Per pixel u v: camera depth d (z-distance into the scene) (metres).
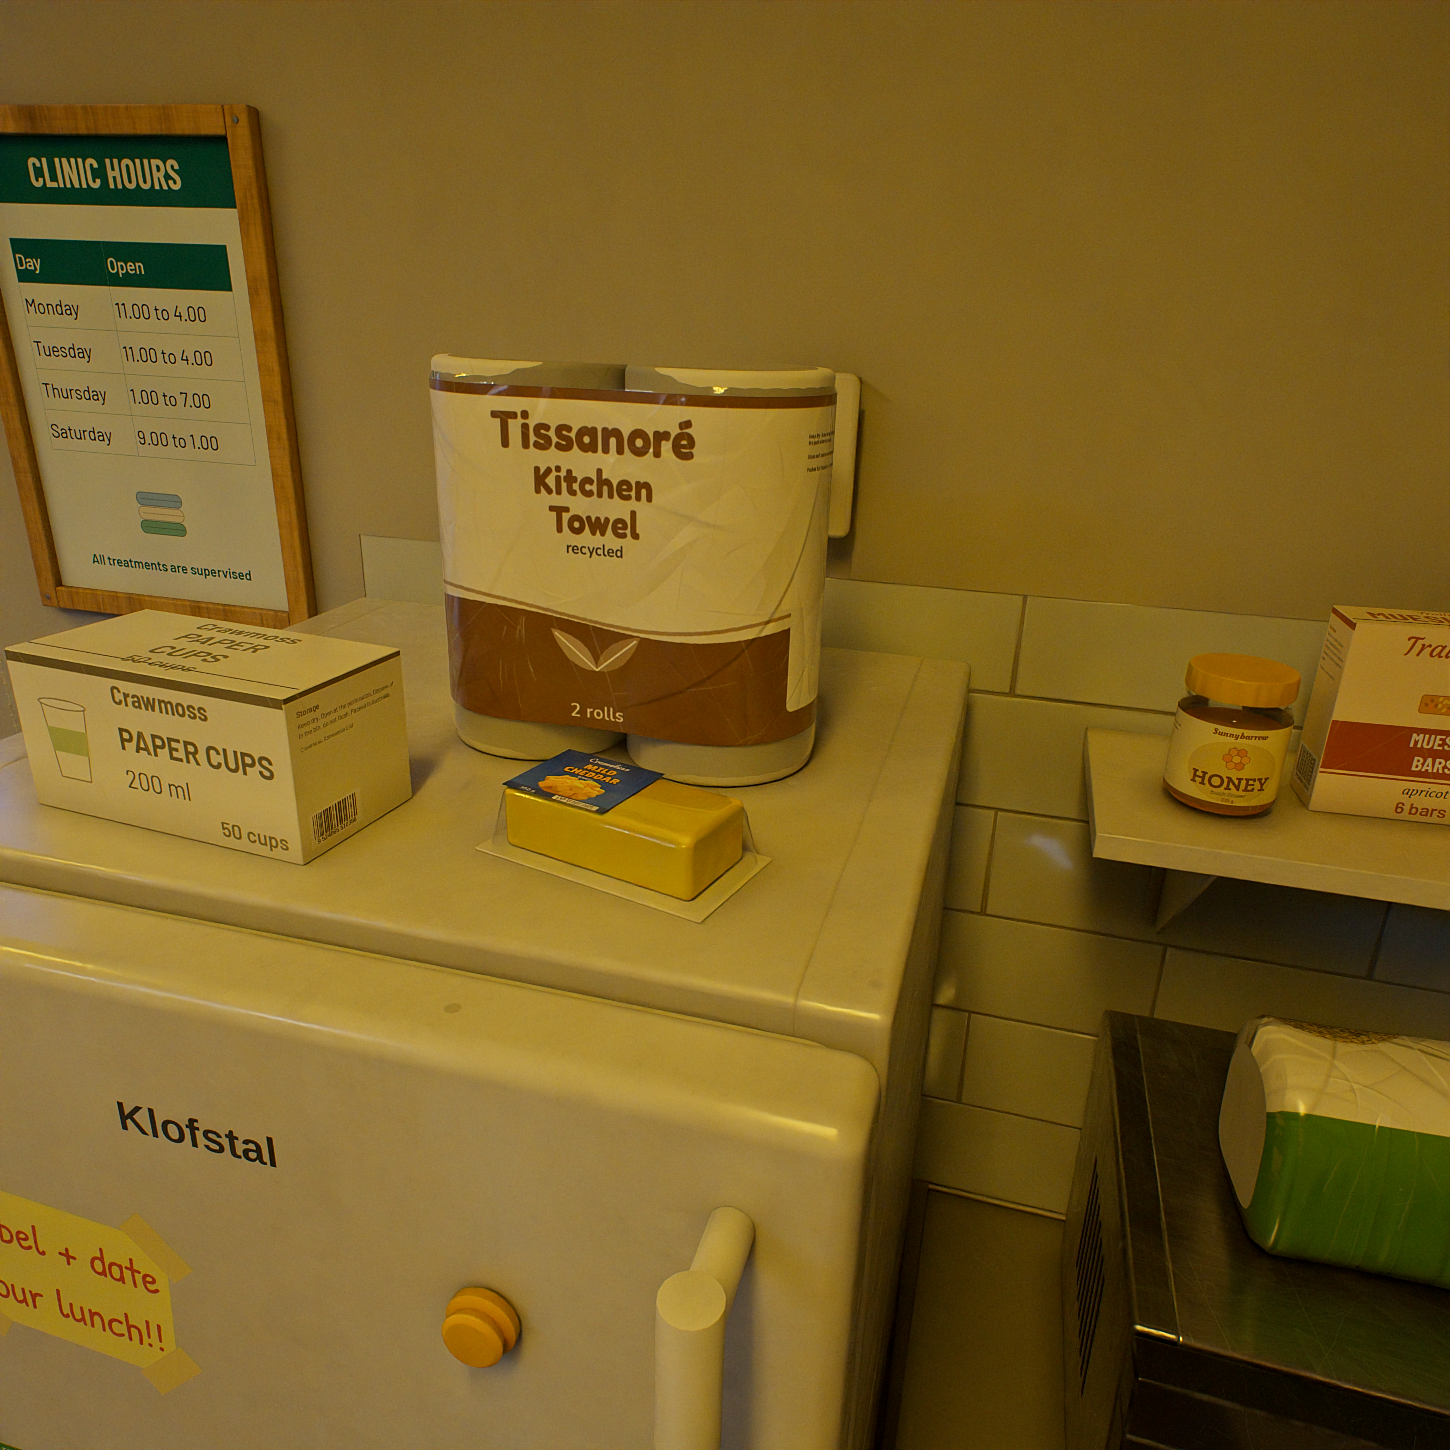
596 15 0.793
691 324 0.848
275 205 0.911
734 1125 0.372
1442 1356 0.607
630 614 0.583
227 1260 0.474
